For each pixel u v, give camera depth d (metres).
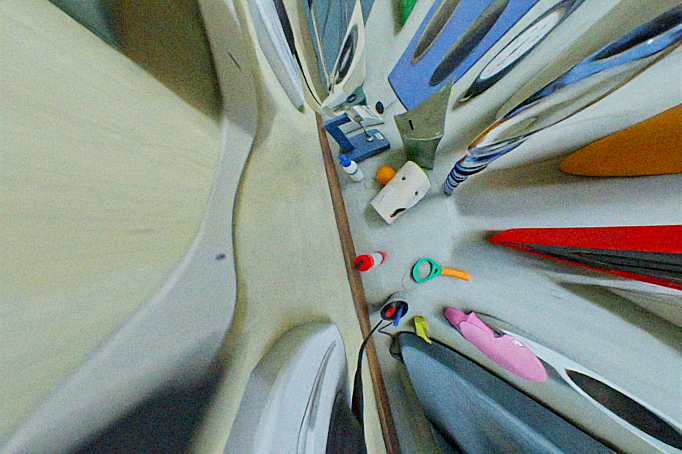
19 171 0.066
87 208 0.067
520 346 0.173
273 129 0.198
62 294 0.061
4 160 0.066
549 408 0.185
